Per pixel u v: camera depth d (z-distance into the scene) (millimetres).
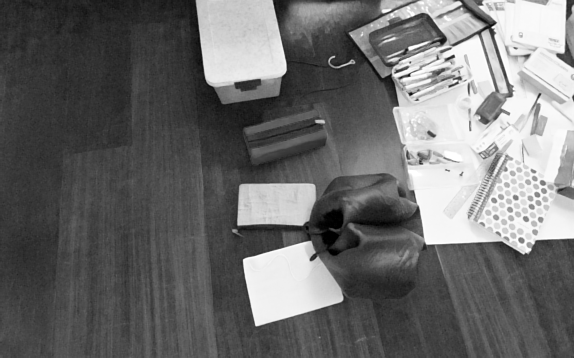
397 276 711
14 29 1061
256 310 782
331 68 1005
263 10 911
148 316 782
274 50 868
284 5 1086
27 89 988
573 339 761
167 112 959
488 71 992
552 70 952
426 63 965
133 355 755
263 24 897
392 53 1005
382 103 965
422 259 821
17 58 1025
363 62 1012
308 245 831
